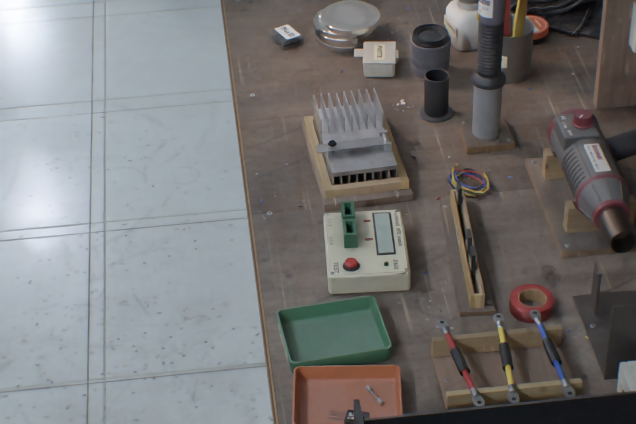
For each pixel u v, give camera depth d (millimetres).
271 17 2537
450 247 2005
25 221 3402
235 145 3618
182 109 3755
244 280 3206
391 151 2123
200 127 3686
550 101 2298
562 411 1595
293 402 1755
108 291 3192
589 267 1974
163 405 2909
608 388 1791
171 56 3963
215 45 4001
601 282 1949
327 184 2098
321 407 1778
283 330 1889
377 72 2364
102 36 4061
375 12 2438
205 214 3399
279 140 2239
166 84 3852
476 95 2164
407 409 1775
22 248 3322
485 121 2180
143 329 3090
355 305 1908
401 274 1923
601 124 2242
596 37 2438
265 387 2939
